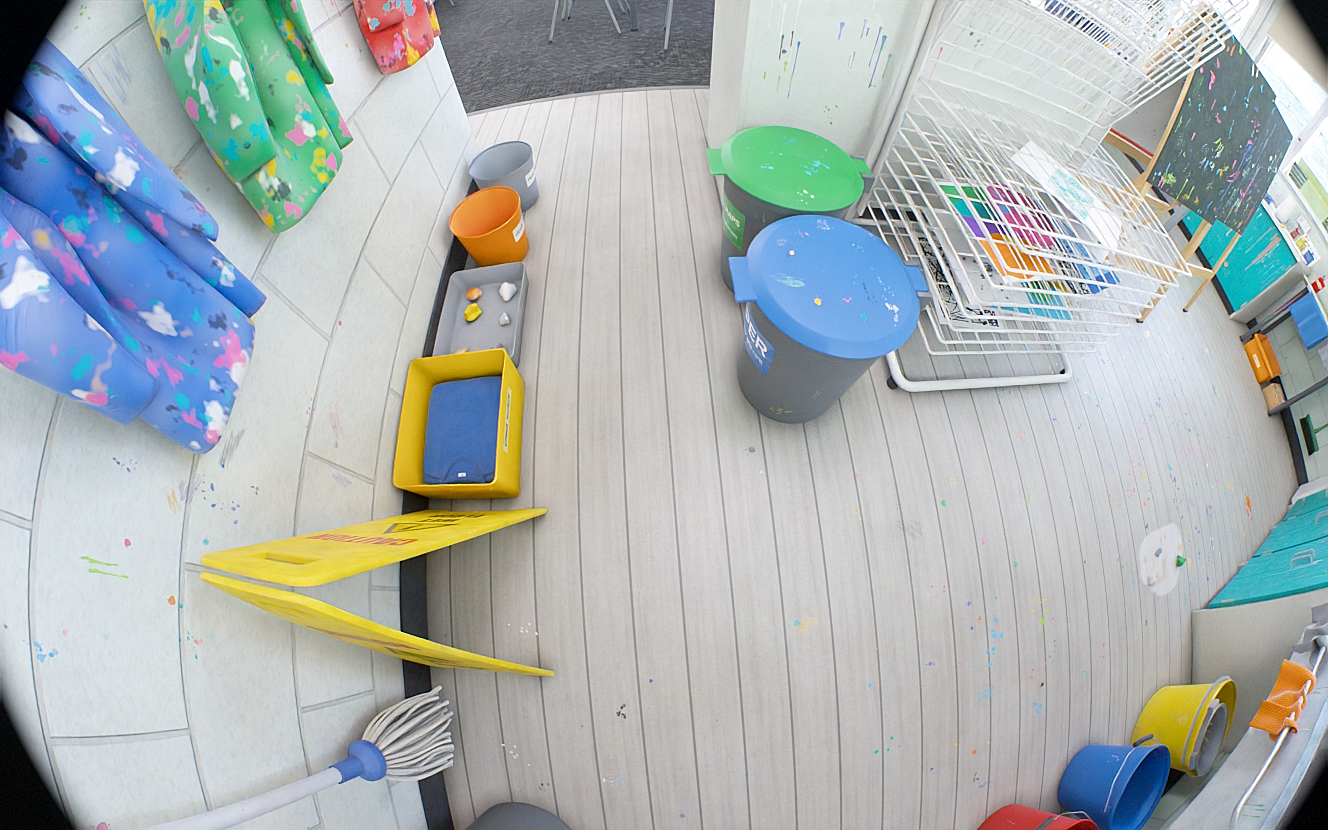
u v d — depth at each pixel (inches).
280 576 9.84
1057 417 38.22
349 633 14.50
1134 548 31.82
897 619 31.19
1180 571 29.78
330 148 16.18
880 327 24.04
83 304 4.29
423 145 32.70
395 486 30.00
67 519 4.08
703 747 27.48
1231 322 48.96
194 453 11.55
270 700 12.43
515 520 27.93
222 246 12.70
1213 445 36.51
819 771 26.31
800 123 34.61
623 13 77.78
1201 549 30.41
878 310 24.45
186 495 10.77
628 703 28.90
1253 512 31.09
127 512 7.24
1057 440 37.16
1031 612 30.46
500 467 30.76
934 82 28.38
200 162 9.81
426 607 30.99
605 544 33.77
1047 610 30.36
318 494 20.78
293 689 14.39
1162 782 13.01
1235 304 46.21
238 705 10.22
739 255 36.97
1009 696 27.44
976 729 26.55
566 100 58.78
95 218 3.76
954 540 33.59
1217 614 22.49
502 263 42.61
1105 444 36.92
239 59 7.11
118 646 4.95
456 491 31.48
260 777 9.25
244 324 12.35
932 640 30.29
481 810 24.08
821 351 23.95
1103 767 18.41
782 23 24.85
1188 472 35.01
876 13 22.91
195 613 9.74
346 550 14.81
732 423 37.74
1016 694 27.42
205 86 6.39
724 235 37.64
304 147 14.60
